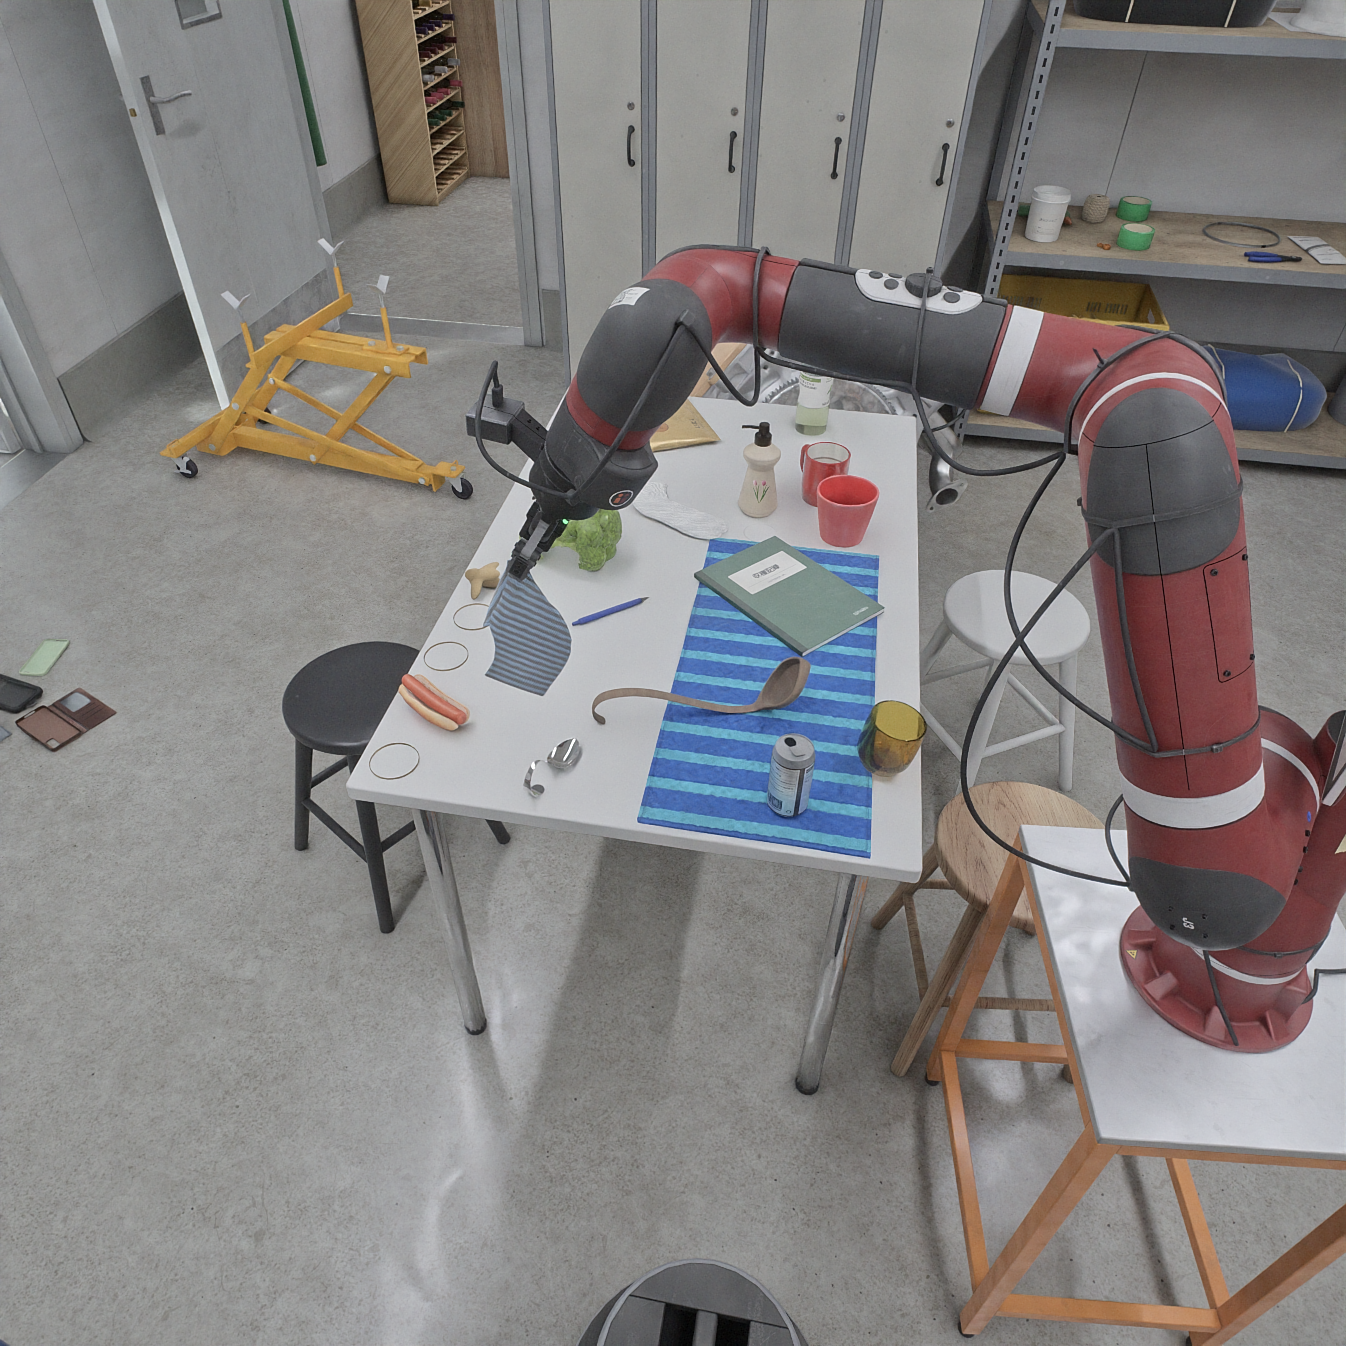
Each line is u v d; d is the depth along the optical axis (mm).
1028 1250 1258
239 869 2149
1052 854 1309
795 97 2845
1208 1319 1417
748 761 1377
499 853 2187
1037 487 3347
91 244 3443
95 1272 1568
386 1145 1718
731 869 2160
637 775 1362
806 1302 1546
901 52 2727
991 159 3400
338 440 3334
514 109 3554
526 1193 1661
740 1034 1876
